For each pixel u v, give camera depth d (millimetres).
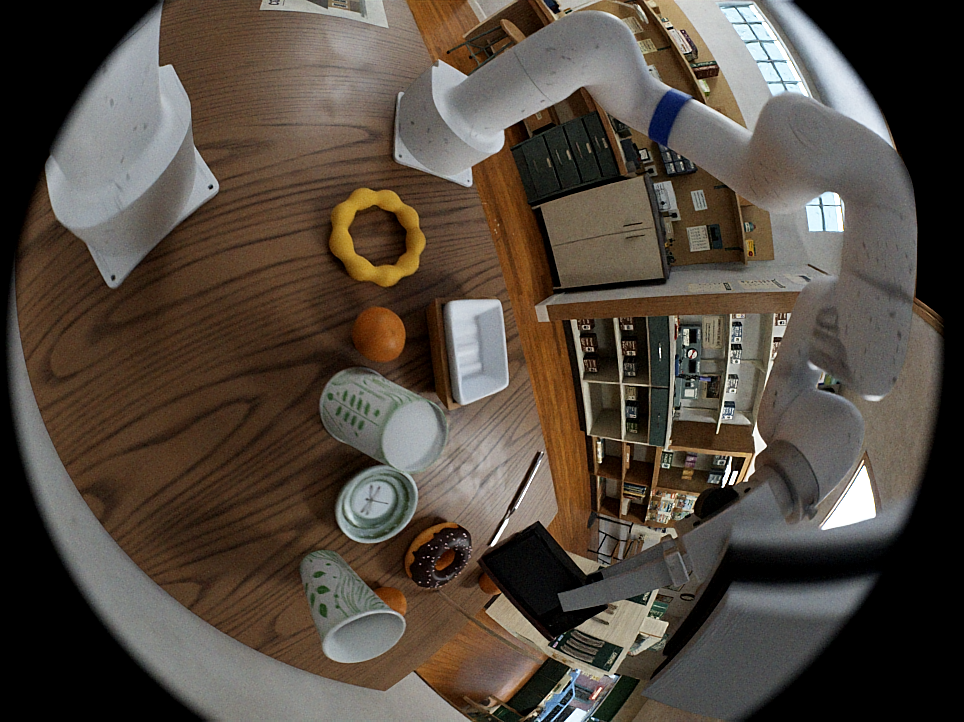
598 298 1623
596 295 1710
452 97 219
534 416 476
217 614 93
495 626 1654
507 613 1337
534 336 1865
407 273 269
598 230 1611
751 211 1111
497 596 1499
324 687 126
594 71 144
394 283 260
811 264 889
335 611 124
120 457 75
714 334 1673
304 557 187
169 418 119
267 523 169
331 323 230
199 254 138
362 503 235
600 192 1480
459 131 239
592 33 108
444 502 325
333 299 231
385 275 246
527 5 952
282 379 196
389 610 142
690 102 156
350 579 169
